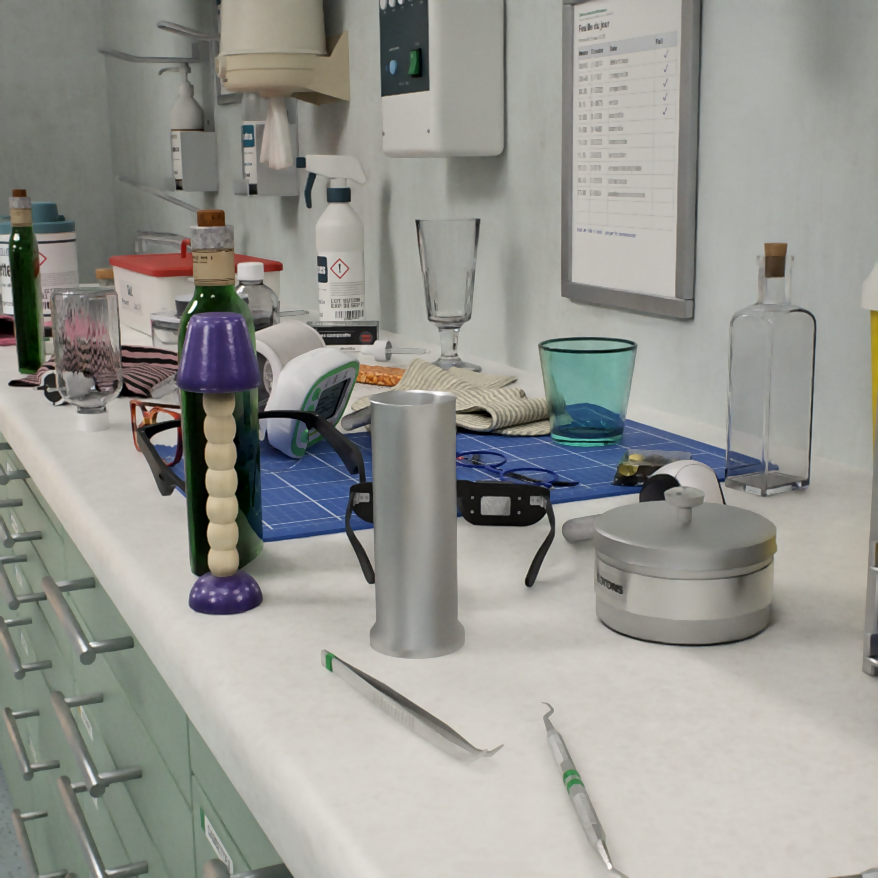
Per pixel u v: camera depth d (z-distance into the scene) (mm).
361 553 795
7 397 1454
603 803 521
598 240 1389
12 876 2156
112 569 867
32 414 1352
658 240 1288
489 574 810
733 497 983
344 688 638
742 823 504
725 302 1211
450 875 470
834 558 832
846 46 1037
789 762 554
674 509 743
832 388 1090
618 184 1344
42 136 3677
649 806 518
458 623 695
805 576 797
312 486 1023
